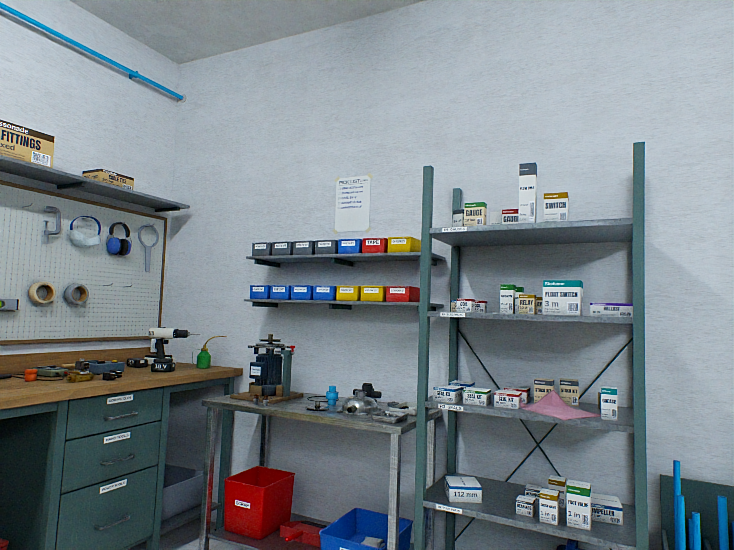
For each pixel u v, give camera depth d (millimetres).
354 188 2794
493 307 2409
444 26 2632
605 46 2280
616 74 2250
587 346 2216
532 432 2290
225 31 3054
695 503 1981
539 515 1936
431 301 2549
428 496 2087
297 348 2885
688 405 2041
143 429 2462
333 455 2730
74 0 2824
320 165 2910
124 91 3116
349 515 2481
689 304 2064
